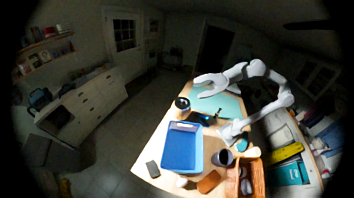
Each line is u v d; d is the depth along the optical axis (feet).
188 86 3.103
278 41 4.243
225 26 6.526
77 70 2.450
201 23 7.323
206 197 0.732
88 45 2.636
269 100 5.052
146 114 5.196
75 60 2.233
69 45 1.602
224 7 3.788
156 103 6.078
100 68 3.571
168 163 1.164
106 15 2.622
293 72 3.086
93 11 1.800
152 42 8.338
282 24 1.884
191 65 11.236
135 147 3.461
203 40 7.231
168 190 0.809
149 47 8.287
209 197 0.728
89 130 2.893
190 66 11.190
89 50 2.833
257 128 5.169
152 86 7.594
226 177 0.989
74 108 2.001
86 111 2.687
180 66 11.915
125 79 6.888
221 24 6.597
